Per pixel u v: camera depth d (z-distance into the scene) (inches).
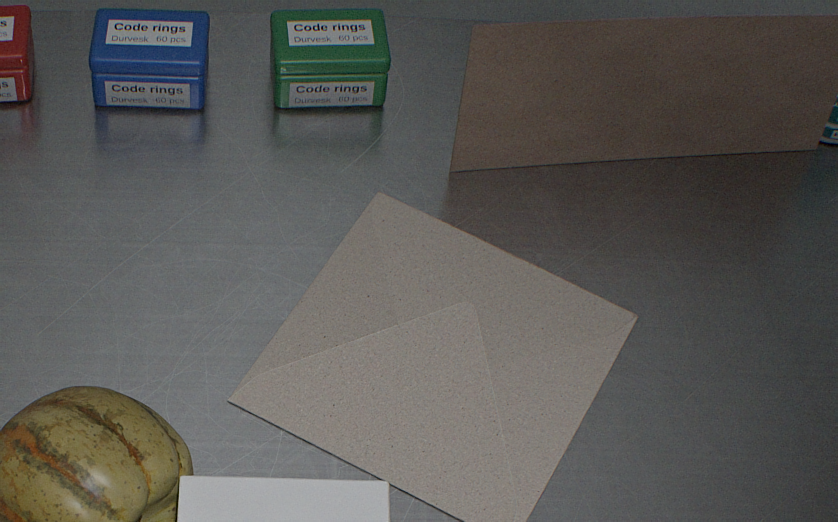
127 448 27.21
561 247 33.42
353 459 30.88
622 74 32.18
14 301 32.66
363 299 32.55
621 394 31.70
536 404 31.42
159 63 33.80
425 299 32.50
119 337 32.25
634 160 34.61
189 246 33.33
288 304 32.65
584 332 32.28
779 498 30.62
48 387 31.69
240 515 27.24
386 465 30.79
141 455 27.30
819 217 33.98
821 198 34.24
